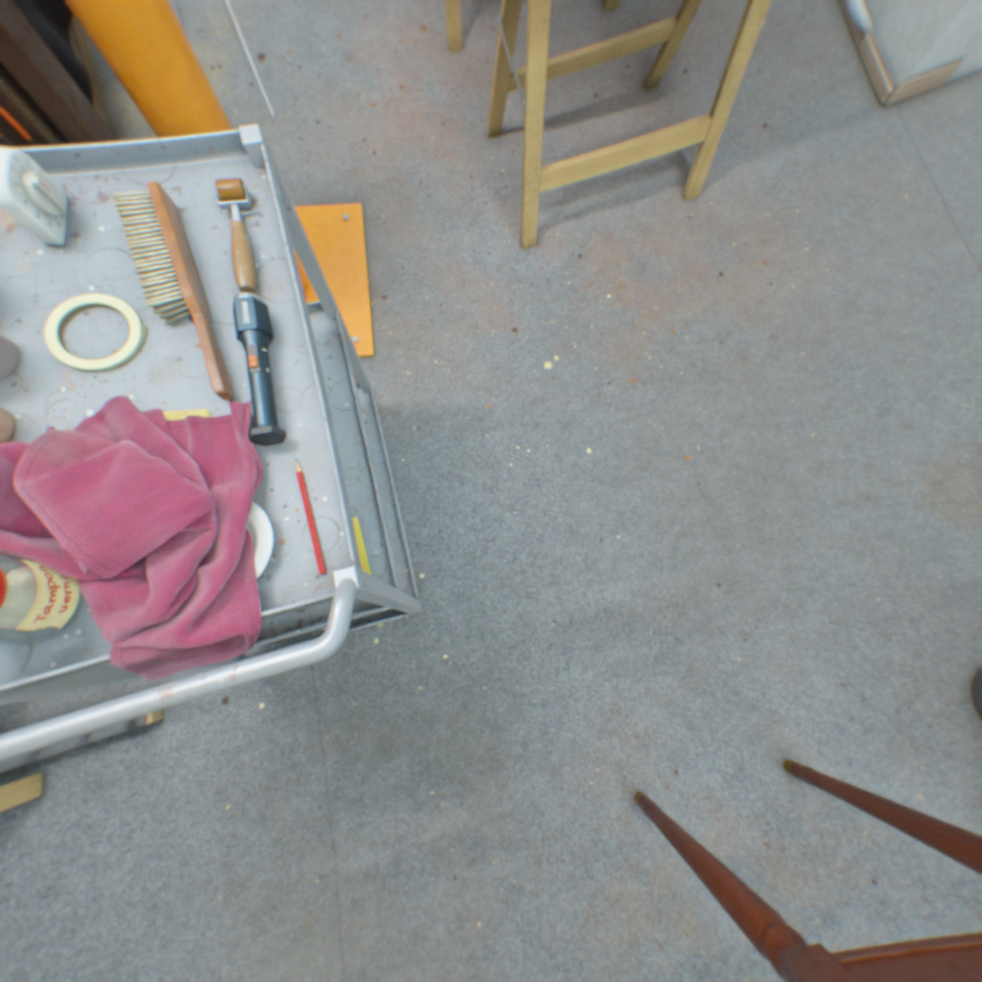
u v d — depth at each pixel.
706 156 1.597
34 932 1.226
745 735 1.297
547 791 1.265
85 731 0.516
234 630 0.554
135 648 0.563
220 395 0.646
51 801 1.281
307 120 1.779
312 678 1.332
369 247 1.665
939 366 1.536
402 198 1.710
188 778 1.283
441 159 1.745
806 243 1.644
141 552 0.572
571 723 1.301
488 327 1.592
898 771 1.284
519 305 1.610
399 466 1.478
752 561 1.402
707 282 1.620
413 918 1.210
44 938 1.223
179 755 1.296
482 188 1.717
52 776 1.293
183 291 0.667
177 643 0.542
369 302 1.605
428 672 1.332
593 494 1.452
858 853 1.244
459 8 1.769
